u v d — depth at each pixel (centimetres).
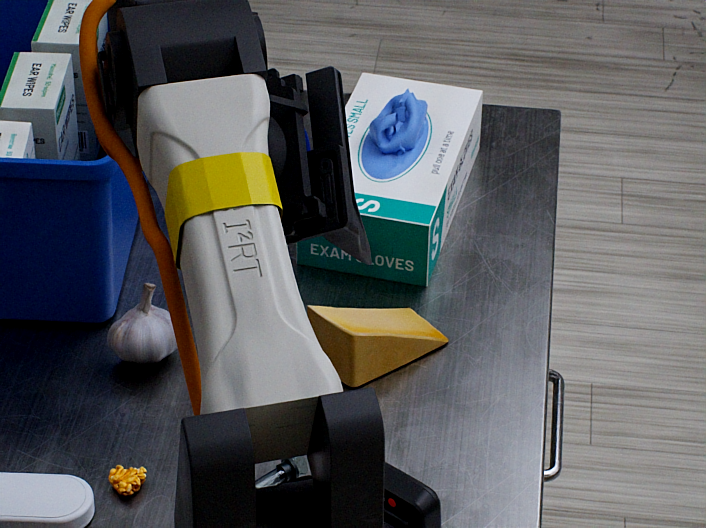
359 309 159.3
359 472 83.0
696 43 392.3
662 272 325.6
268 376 83.1
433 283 167.1
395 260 165.9
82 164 150.2
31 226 154.8
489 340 160.5
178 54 92.3
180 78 92.5
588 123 365.6
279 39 390.9
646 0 407.6
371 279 167.5
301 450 87.1
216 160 88.5
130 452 148.2
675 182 349.0
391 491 135.4
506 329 161.8
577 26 397.5
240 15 93.6
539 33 394.8
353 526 84.5
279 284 85.9
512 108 191.9
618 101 372.6
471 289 166.5
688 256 329.7
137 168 95.2
